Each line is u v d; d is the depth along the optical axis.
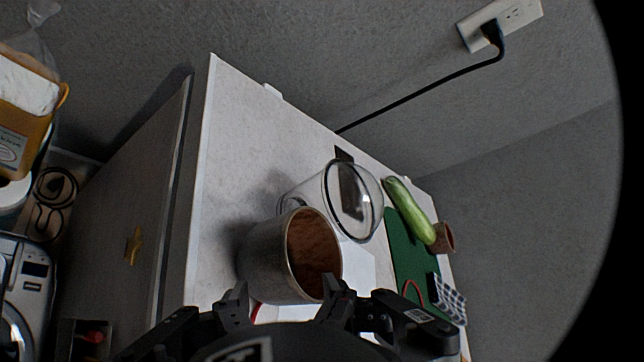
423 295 0.578
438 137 0.760
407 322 0.119
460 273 0.782
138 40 0.468
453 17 0.451
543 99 0.634
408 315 0.121
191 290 0.249
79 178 0.817
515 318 0.648
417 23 0.461
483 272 0.742
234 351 0.066
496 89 0.602
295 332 0.072
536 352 0.578
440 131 0.736
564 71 0.553
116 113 0.624
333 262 0.292
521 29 0.467
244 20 0.448
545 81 0.580
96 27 0.440
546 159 0.723
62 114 0.615
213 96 0.365
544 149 0.734
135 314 0.299
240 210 0.325
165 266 0.292
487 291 0.719
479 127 0.727
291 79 0.561
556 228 0.655
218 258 0.282
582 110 0.673
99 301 0.388
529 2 0.414
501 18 0.442
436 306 0.594
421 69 0.549
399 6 0.435
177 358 0.127
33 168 0.640
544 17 0.442
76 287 0.494
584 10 0.419
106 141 0.714
